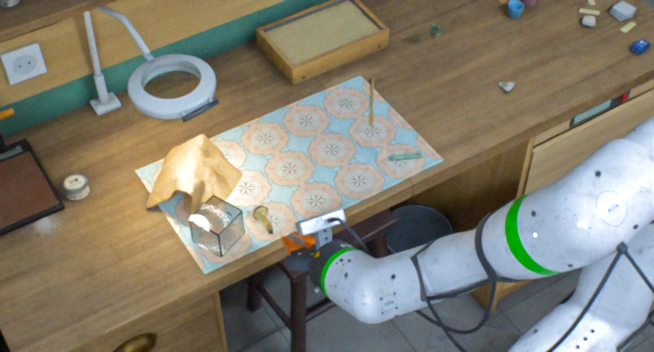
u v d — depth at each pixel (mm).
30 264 1929
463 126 2191
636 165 1274
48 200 2022
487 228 1415
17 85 2084
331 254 1678
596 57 2353
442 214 2851
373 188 2061
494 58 2353
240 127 2192
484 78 2303
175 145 2155
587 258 1255
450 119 2207
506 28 2432
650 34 2412
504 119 2206
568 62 2341
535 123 2196
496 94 2264
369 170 2097
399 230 2882
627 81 2296
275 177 2085
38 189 2043
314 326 2829
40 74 2098
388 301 1572
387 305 1573
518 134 2178
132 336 1896
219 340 2083
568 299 1684
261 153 2135
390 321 2839
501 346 1837
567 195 1249
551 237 1263
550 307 2870
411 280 1593
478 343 1842
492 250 1395
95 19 2082
